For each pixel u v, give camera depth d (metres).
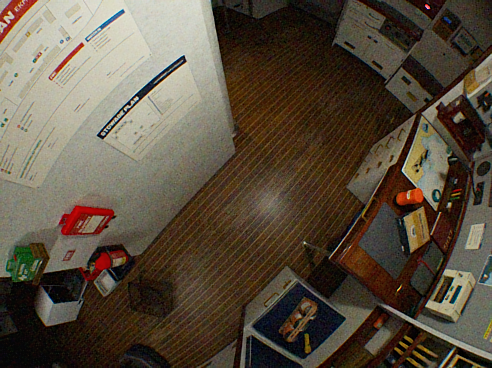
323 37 2.258
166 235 1.639
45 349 1.017
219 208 1.697
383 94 2.002
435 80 1.580
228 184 1.748
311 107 1.938
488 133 0.585
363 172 1.478
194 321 1.430
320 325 1.017
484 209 0.476
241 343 0.864
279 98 1.968
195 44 0.578
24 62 0.162
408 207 0.880
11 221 0.290
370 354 0.648
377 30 1.525
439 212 0.857
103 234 0.875
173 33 0.473
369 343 0.794
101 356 1.208
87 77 0.348
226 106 1.412
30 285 1.364
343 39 1.993
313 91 1.992
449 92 0.727
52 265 0.569
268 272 1.551
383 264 0.806
